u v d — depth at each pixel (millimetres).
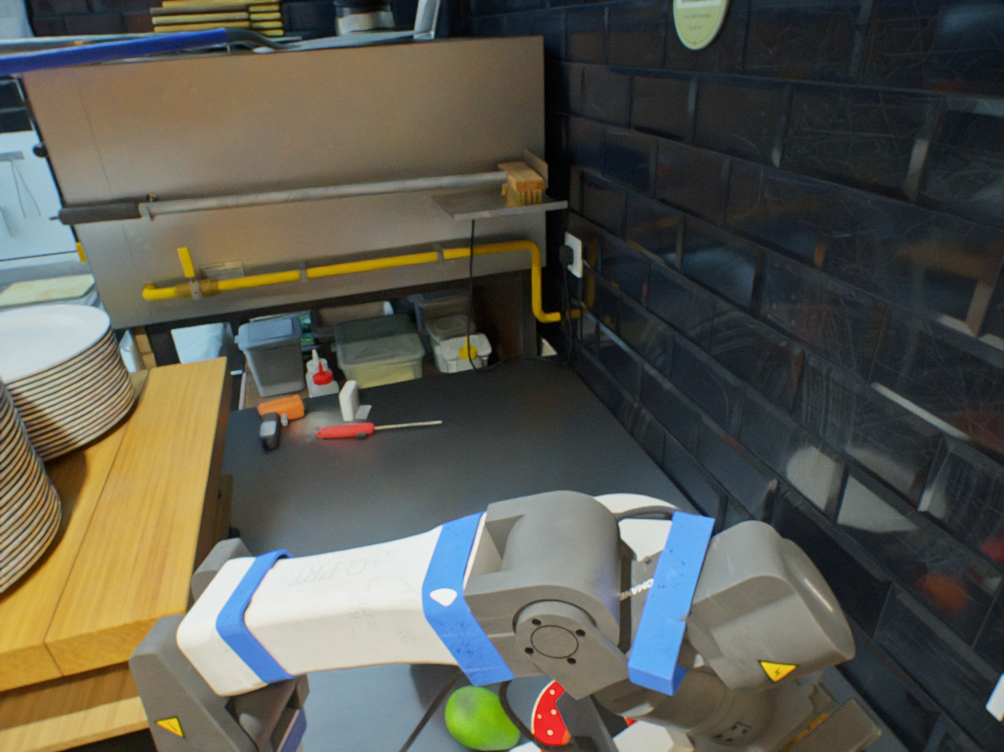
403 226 1451
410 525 1135
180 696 360
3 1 2242
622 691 317
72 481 888
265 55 1230
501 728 746
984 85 539
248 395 2024
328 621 337
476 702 745
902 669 745
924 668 710
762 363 892
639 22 1040
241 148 1291
